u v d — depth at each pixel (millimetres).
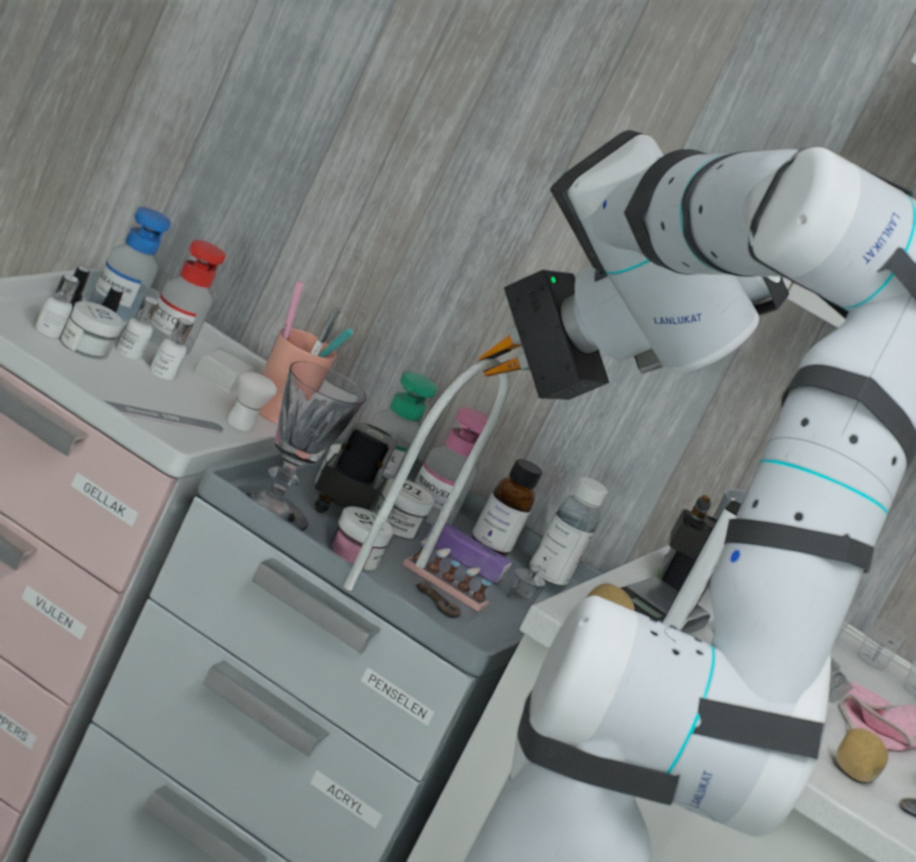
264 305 3090
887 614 2808
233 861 2627
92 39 3149
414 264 3000
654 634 1851
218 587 2628
